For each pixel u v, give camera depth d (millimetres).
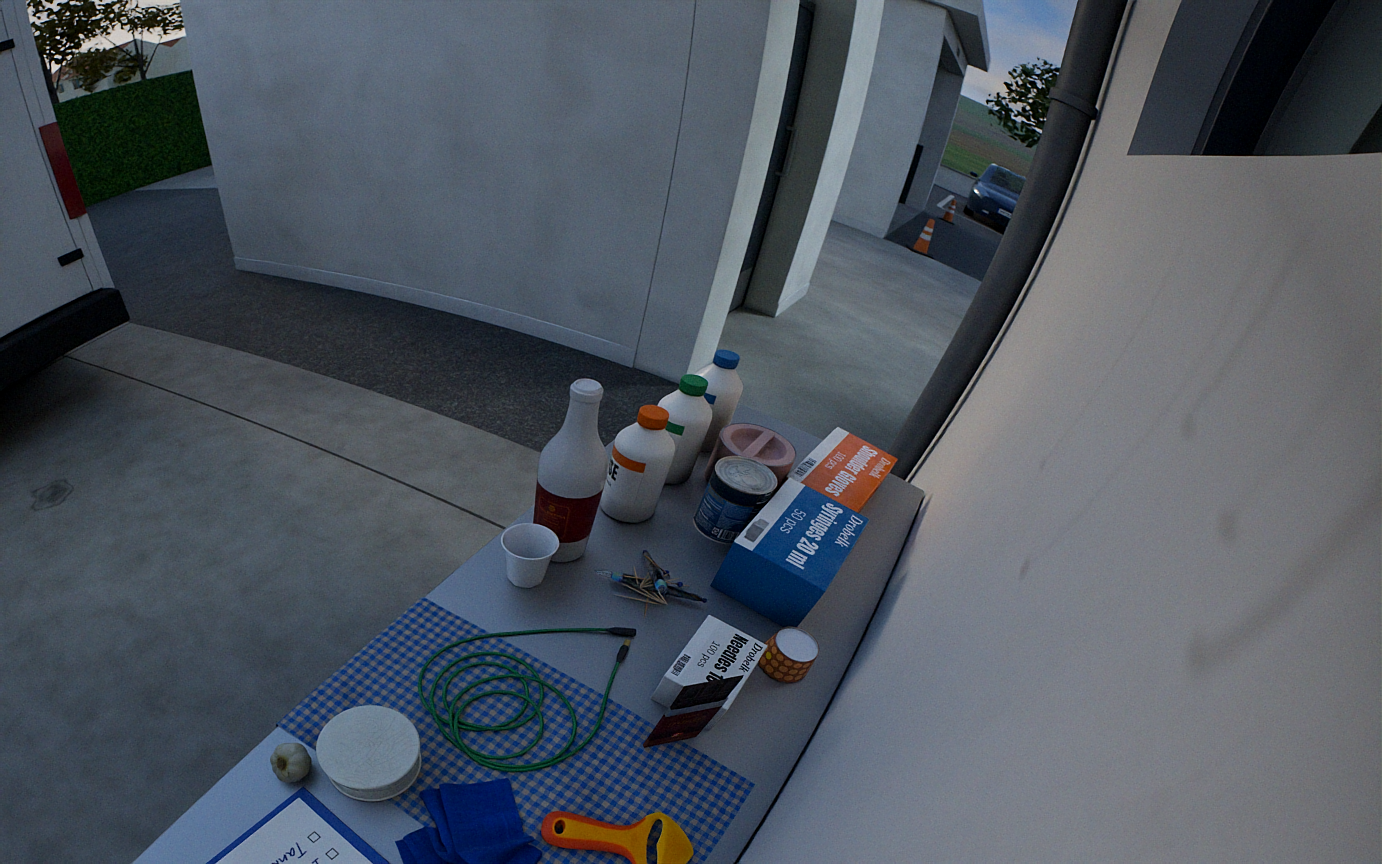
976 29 1603
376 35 1522
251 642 1784
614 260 2115
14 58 972
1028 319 644
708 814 652
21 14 789
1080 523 276
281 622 1817
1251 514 110
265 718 1657
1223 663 116
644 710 719
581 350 2604
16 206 1554
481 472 2137
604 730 707
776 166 2053
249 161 2497
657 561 836
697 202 1698
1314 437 66
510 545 791
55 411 2533
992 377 789
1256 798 83
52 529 2083
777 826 587
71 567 1974
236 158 2509
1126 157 215
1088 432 304
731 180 1546
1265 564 100
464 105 1746
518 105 1653
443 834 628
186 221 4215
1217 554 132
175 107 4858
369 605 1840
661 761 685
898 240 4409
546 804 664
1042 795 199
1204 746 114
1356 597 53
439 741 704
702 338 2265
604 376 2484
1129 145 197
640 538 858
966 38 2011
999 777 244
